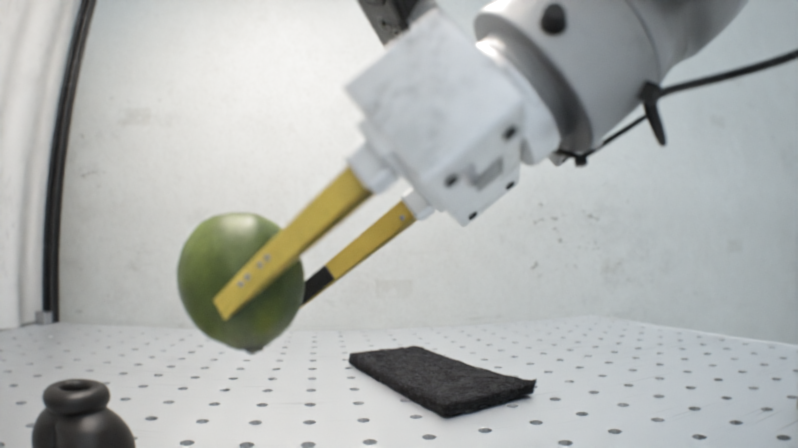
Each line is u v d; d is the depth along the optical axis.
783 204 1.446
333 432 0.338
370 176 0.159
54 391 0.203
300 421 0.361
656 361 0.512
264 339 0.209
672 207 1.291
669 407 0.342
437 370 0.504
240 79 1.051
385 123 0.144
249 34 1.066
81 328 0.722
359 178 0.165
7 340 0.530
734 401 0.324
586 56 0.157
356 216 1.077
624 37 0.156
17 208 0.666
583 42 0.156
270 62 1.071
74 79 0.801
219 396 0.415
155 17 1.016
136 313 0.940
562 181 1.207
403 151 0.141
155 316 0.949
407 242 1.096
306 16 1.103
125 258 0.947
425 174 0.138
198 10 1.043
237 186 1.024
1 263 0.621
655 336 0.678
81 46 0.810
